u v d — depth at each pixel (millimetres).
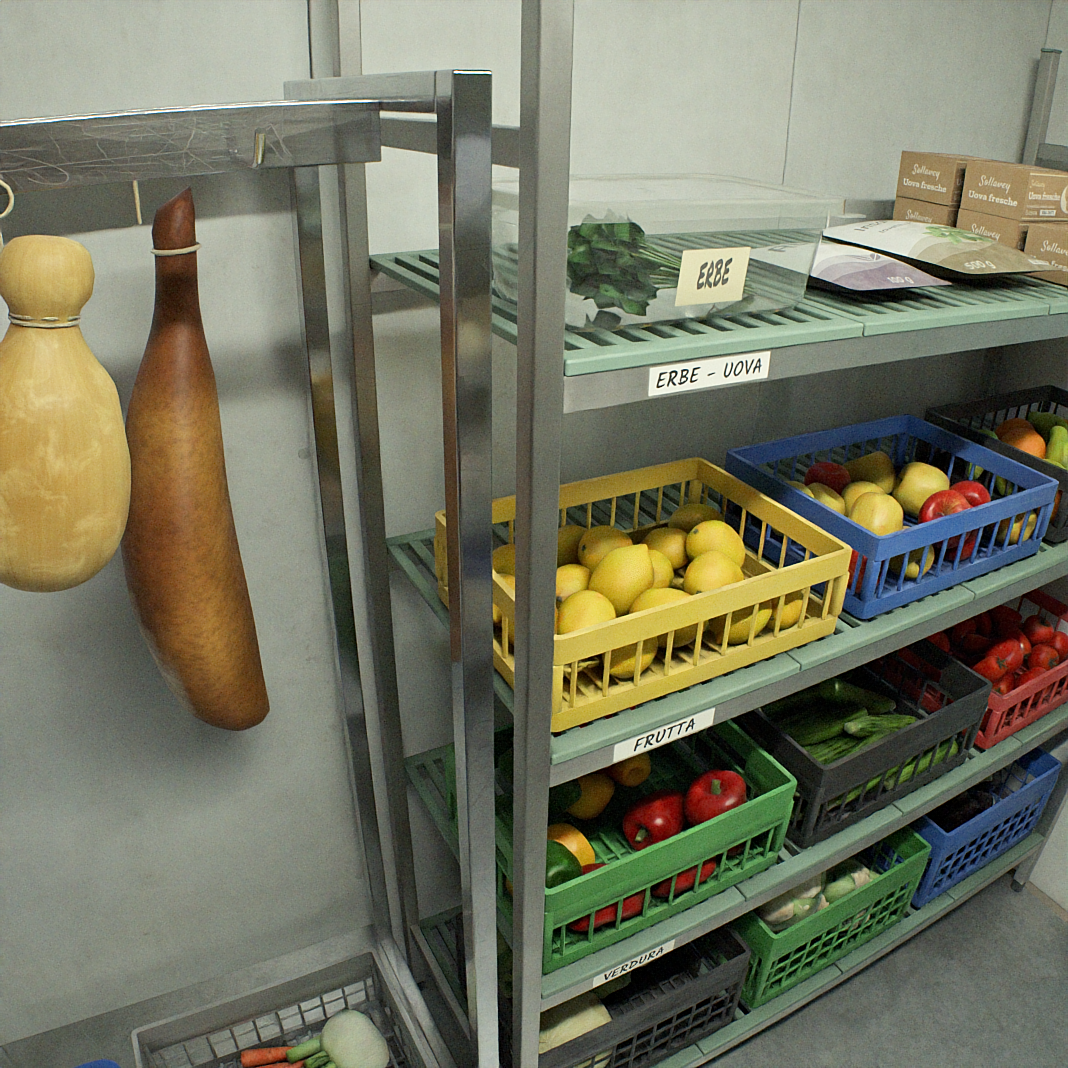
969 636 1663
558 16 541
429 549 1257
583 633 829
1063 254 1047
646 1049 1326
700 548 1089
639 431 1423
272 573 1215
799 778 1228
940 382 1756
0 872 1195
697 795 1200
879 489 1240
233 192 976
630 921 1114
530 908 944
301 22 926
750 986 1507
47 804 1189
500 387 1264
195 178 948
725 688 947
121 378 1004
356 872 1550
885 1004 1659
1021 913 1846
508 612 897
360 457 1138
